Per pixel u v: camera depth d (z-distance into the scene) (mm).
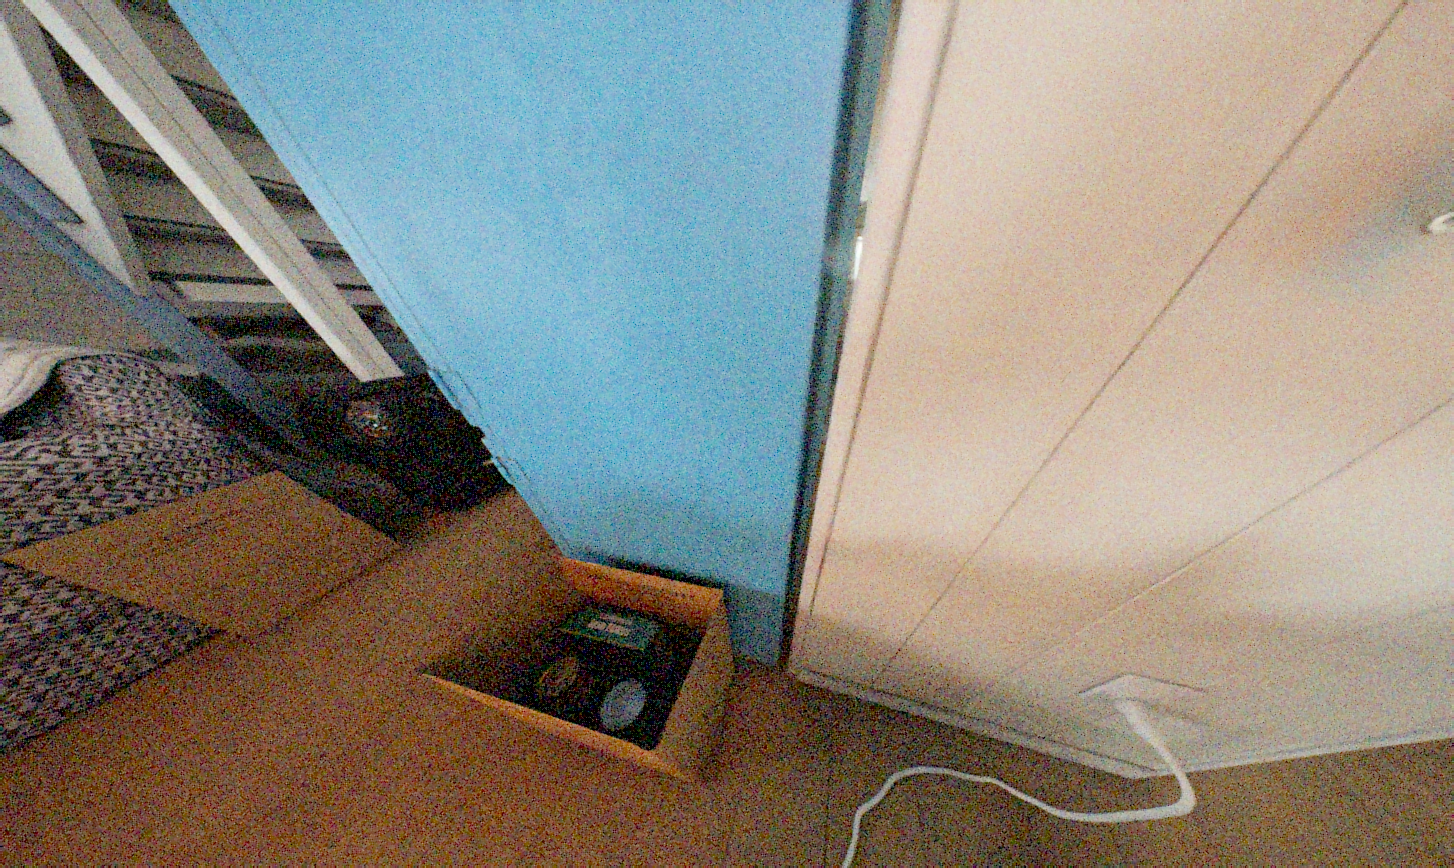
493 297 255
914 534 290
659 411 284
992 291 164
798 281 189
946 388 201
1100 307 156
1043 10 111
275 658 639
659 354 247
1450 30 96
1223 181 123
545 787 470
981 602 326
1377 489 173
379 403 844
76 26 591
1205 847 423
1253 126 114
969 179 141
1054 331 167
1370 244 124
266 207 809
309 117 205
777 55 136
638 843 421
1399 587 203
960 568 302
